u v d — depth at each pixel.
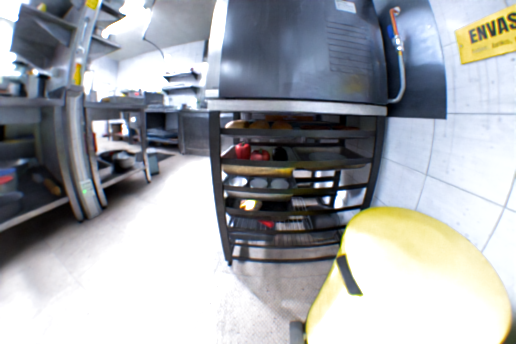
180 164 1.640
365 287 0.090
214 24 0.387
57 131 0.298
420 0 0.196
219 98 0.434
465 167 0.130
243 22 0.383
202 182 1.254
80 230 0.290
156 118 2.453
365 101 0.377
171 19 1.706
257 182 0.540
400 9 0.278
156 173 1.225
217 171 0.411
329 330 0.096
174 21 1.776
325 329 0.105
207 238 0.585
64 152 0.329
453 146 0.167
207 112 1.963
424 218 0.155
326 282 0.197
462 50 0.128
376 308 0.059
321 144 0.671
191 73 2.398
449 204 0.146
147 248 0.406
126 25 1.491
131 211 0.610
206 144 2.013
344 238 0.193
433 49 0.204
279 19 0.377
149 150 1.202
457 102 0.159
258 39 0.384
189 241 0.535
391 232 0.153
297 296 0.295
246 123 0.584
